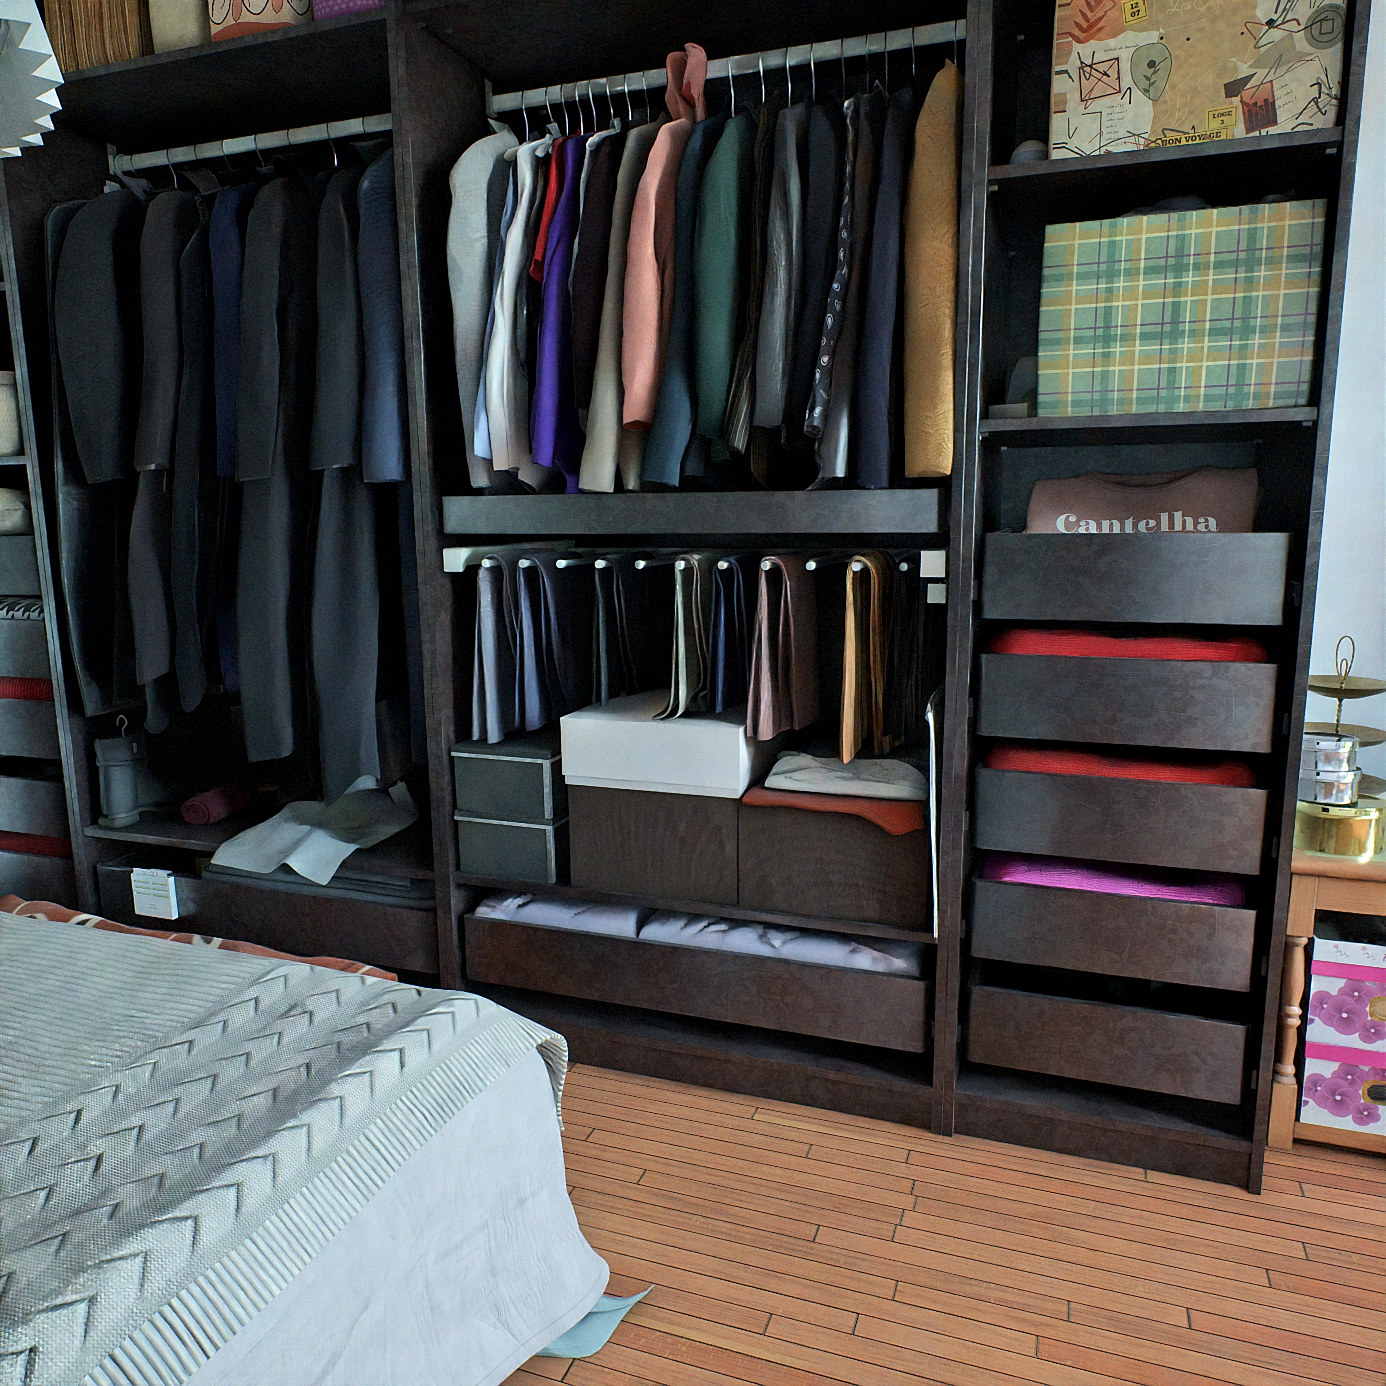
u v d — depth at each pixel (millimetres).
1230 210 1496
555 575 2044
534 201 1936
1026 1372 1350
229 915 2366
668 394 1760
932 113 1625
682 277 1766
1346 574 2003
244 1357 945
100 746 2429
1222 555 1560
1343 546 1997
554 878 2071
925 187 1626
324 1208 1070
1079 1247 1575
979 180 1578
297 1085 1203
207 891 2377
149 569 2214
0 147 393
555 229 1866
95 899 2513
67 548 2304
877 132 1714
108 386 2201
